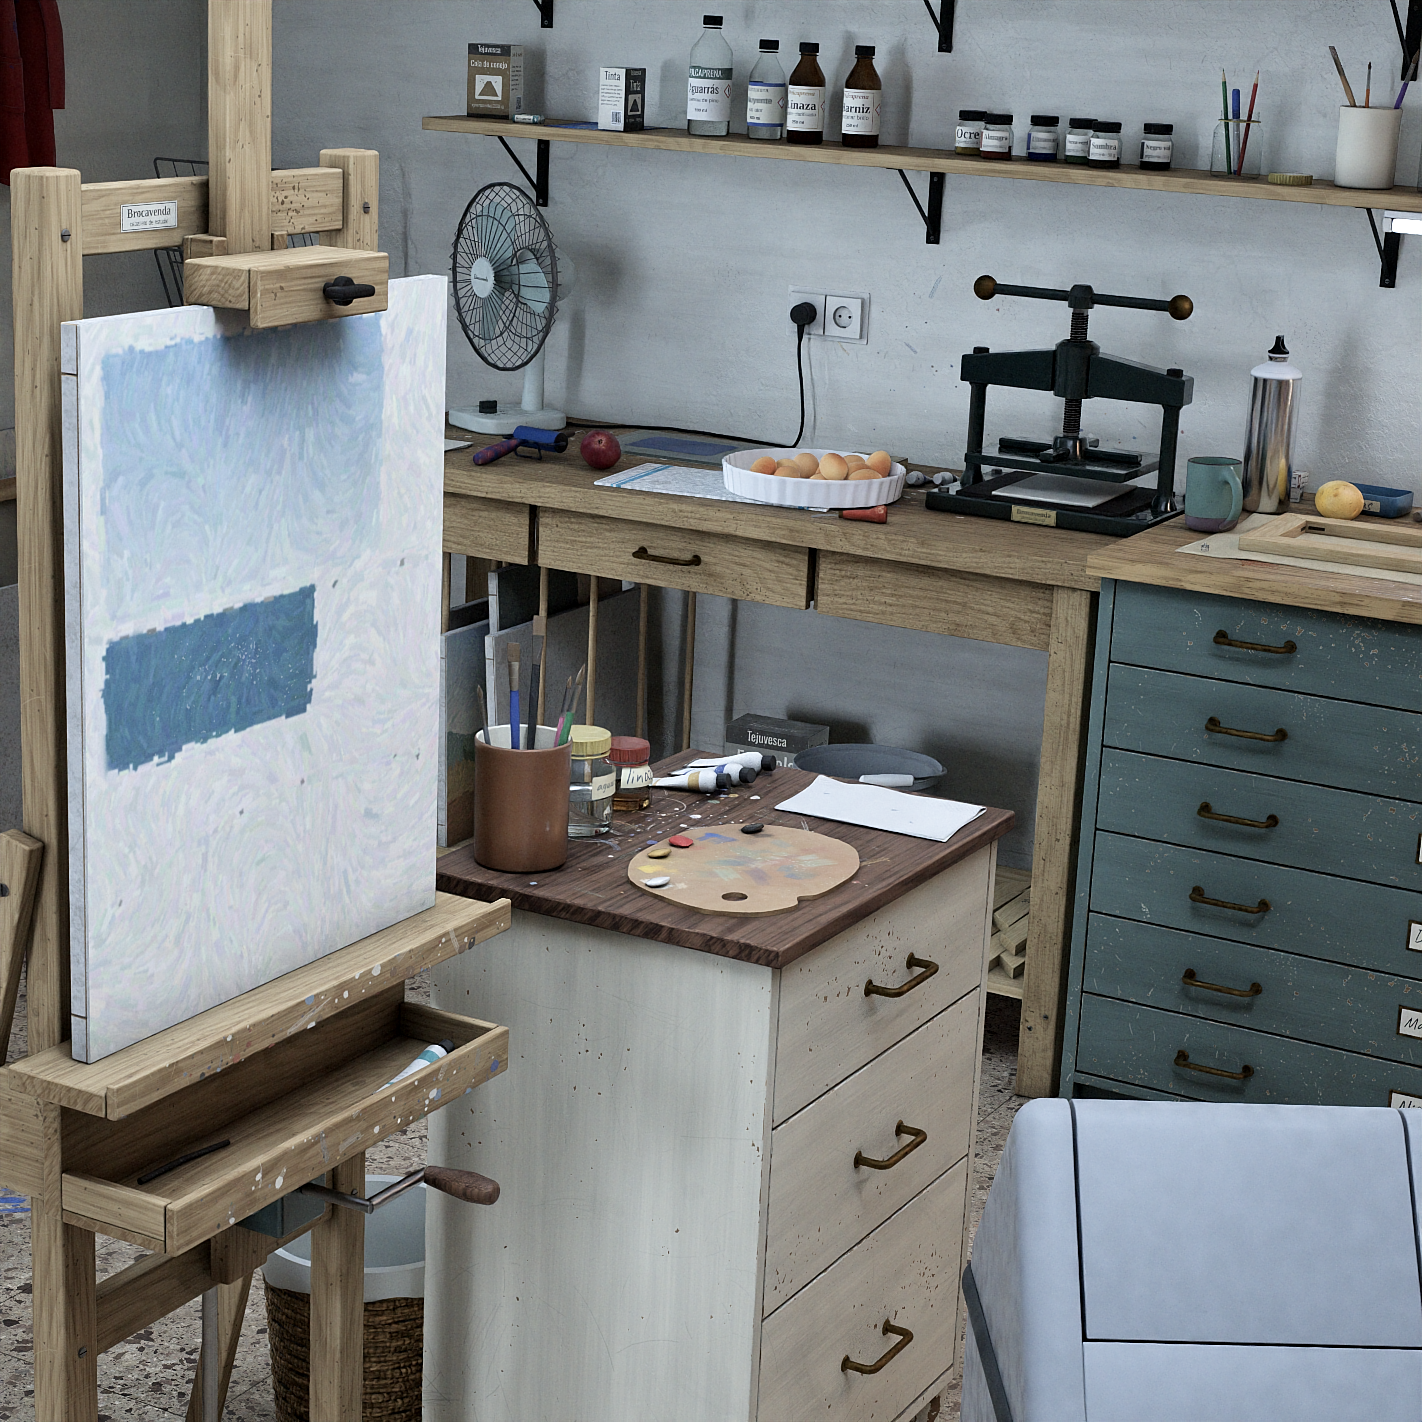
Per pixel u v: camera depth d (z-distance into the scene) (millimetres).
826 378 5030
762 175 5010
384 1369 3180
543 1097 2880
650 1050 2803
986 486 4577
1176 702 4077
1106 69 4661
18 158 5053
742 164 5025
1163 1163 2204
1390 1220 2193
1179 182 4412
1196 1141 2213
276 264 2320
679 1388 2872
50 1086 2316
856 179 4922
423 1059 2699
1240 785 4055
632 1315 2882
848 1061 2907
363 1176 2841
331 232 2576
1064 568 4217
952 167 4593
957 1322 3307
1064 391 4499
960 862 3083
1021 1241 2187
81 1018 2339
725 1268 2813
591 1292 2902
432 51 5293
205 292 2322
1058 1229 2176
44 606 2302
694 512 4510
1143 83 4635
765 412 5104
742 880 2869
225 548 2389
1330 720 3969
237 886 2482
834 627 5126
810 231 4986
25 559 2302
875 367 4979
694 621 5103
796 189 4983
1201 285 4658
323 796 2573
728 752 5031
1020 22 4717
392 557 2606
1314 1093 4097
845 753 4849
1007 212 4798
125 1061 2355
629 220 5161
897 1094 3035
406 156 5369
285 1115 2606
